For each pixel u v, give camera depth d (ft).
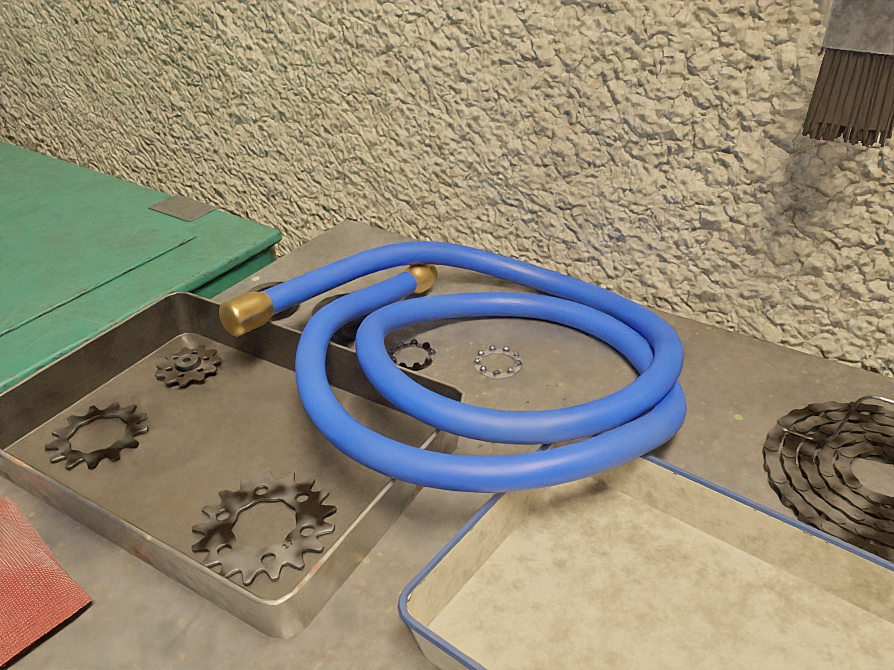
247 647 1.117
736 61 1.476
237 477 1.401
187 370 1.646
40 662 1.109
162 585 1.214
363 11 1.921
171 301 1.762
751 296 1.702
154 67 2.524
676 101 1.580
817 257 1.573
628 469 1.309
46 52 2.855
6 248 2.105
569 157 1.786
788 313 1.676
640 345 1.615
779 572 1.186
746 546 1.214
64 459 1.457
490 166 1.931
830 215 1.514
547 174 1.855
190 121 2.557
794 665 1.057
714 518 1.234
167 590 1.206
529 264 1.897
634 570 1.199
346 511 1.322
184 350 1.713
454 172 2.013
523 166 1.870
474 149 1.938
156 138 2.723
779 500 1.318
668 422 1.296
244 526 1.302
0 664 1.081
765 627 1.108
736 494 1.202
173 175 2.779
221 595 1.127
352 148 2.180
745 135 1.539
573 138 1.758
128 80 2.644
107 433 1.516
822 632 1.098
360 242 2.181
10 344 1.724
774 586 1.165
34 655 1.118
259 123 2.365
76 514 1.301
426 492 1.362
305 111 2.226
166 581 1.220
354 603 1.174
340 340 1.764
